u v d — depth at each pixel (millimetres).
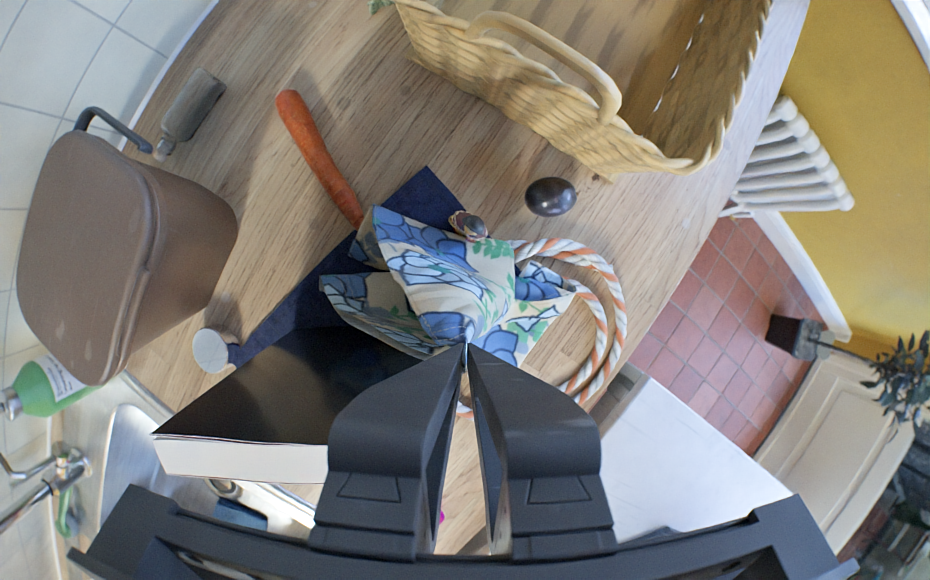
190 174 308
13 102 129
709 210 356
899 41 293
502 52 200
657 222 353
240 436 137
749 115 341
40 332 165
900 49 304
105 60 200
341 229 331
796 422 1405
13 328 225
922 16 215
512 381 98
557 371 370
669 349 1378
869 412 1034
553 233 347
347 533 55
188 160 305
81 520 360
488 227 341
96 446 342
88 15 150
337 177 304
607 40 312
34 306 162
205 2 263
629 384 377
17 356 241
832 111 603
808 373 1474
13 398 182
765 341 1412
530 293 324
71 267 162
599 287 359
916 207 539
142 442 444
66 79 171
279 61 298
